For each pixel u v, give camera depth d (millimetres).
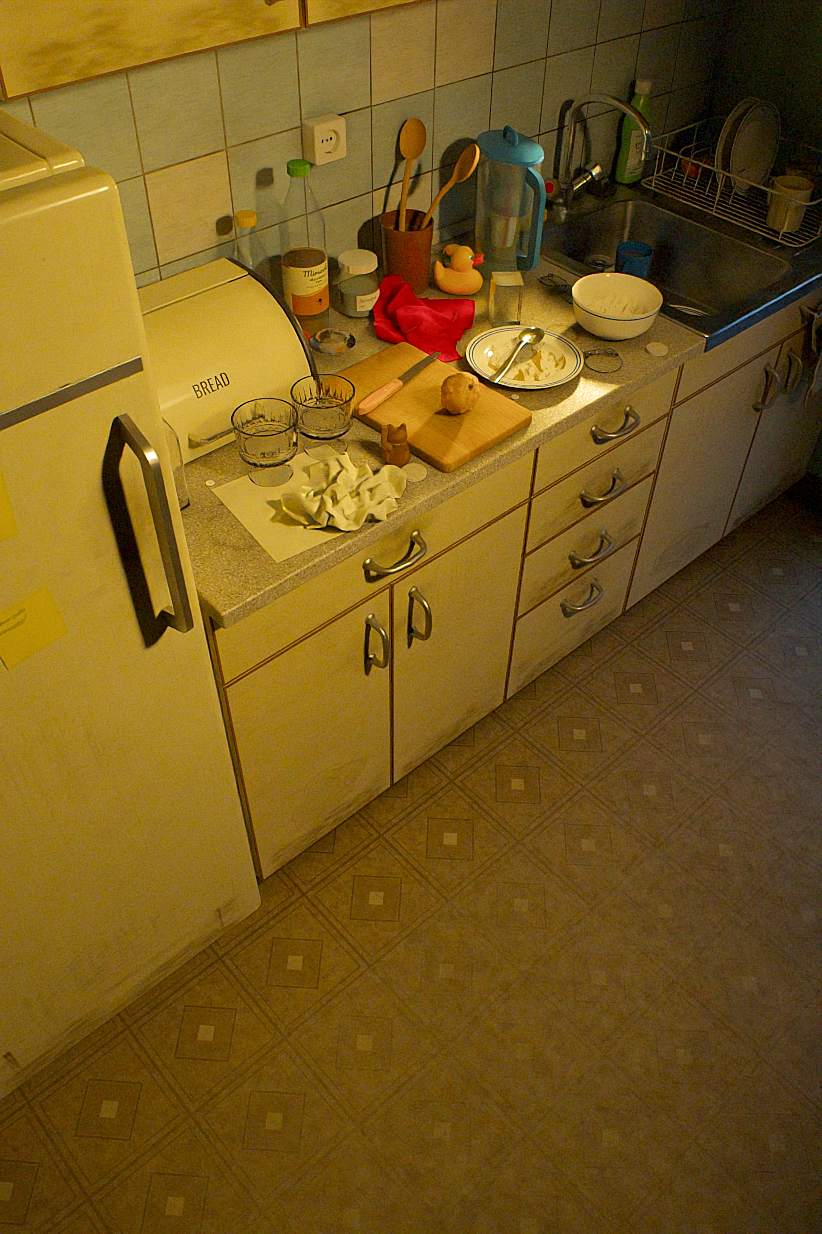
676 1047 1708
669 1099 1646
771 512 2736
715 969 1809
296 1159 1572
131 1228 1493
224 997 1759
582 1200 1535
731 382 2013
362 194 1784
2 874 1228
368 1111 1627
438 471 1459
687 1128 1613
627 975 1801
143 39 1056
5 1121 1598
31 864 1257
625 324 1664
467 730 2186
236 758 1530
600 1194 1541
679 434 1978
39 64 996
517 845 1990
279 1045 1701
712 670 2324
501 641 1939
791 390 2172
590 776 2110
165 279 1514
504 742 2169
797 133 2242
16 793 1165
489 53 1797
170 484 1068
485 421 1520
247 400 1480
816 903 1905
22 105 1287
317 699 1591
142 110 1408
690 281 2155
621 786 2093
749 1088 1659
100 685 1164
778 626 2428
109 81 1350
